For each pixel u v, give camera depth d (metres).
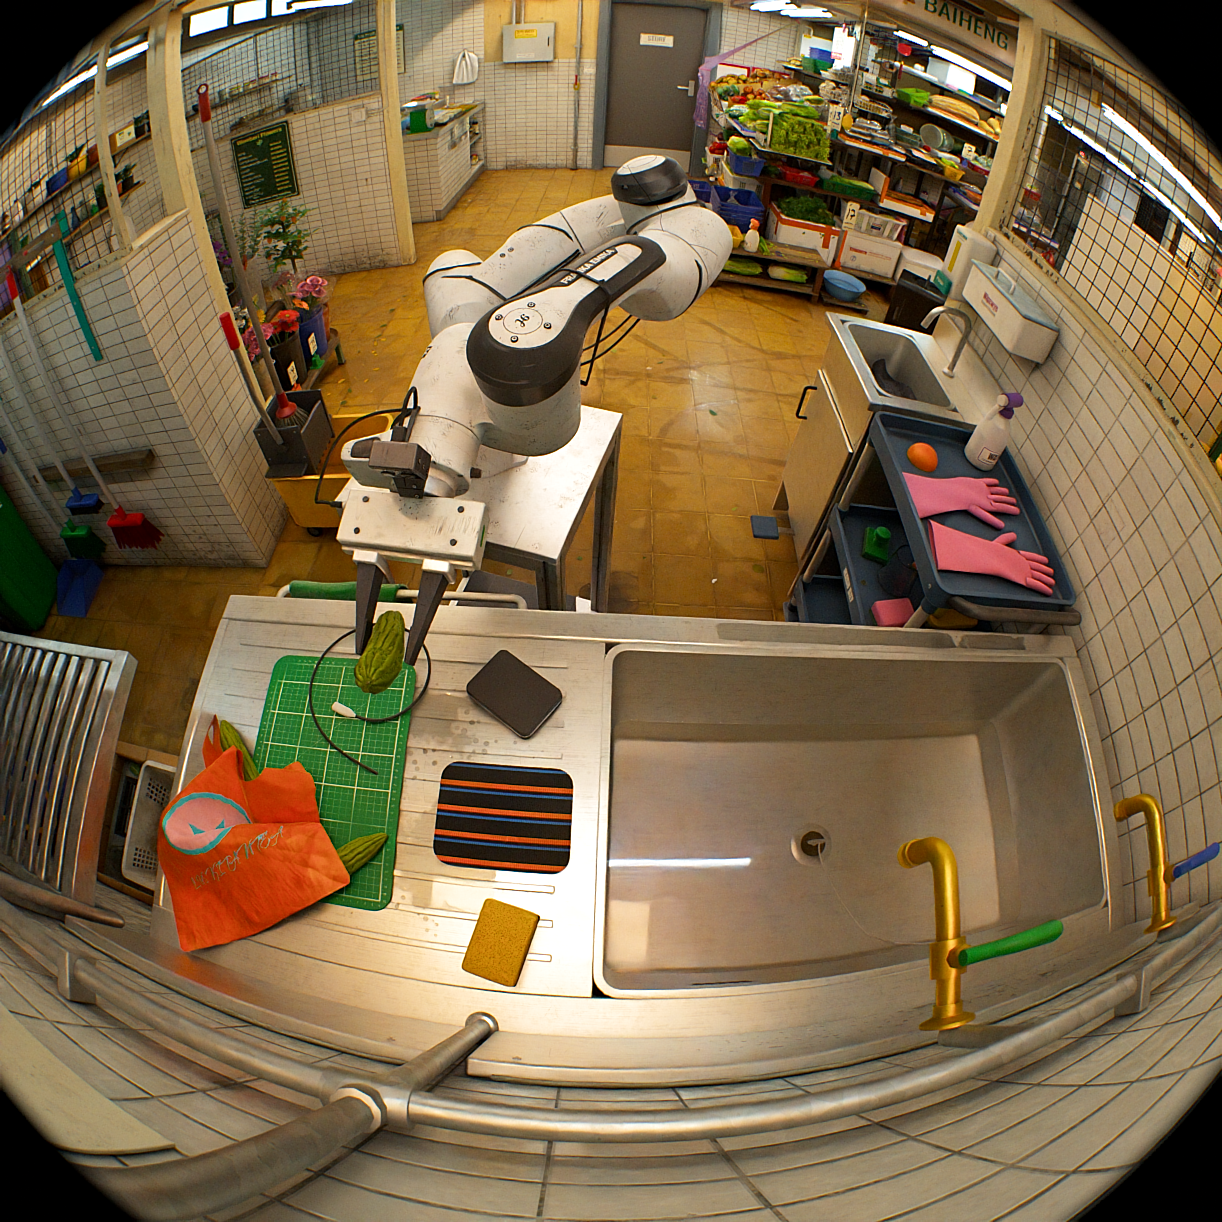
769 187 3.061
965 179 2.780
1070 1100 0.136
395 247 3.151
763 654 0.867
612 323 2.845
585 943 0.644
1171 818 0.581
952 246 1.140
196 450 1.431
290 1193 0.108
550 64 3.610
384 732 0.771
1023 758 0.960
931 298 2.741
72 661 0.629
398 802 0.721
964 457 1.147
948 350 1.377
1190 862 0.340
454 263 0.767
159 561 1.908
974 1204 0.082
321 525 1.928
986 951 0.332
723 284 3.197
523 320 0.448
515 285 0.744
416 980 0.599
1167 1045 0.114
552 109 4.062
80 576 1.878
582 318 0.472
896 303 2.905
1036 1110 0.149
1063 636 0.909
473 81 3.723
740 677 0.924
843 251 3.171
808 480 1.717
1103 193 2.708
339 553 1.987
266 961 0.582
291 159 2.438
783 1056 0.413
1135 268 1.336
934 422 1.145
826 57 2.678
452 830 0.706
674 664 0.894
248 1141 0.107
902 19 1.817
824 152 2.593
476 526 0.520
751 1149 0.225
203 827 0.647
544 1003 0.596
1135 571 0.754
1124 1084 0.110
